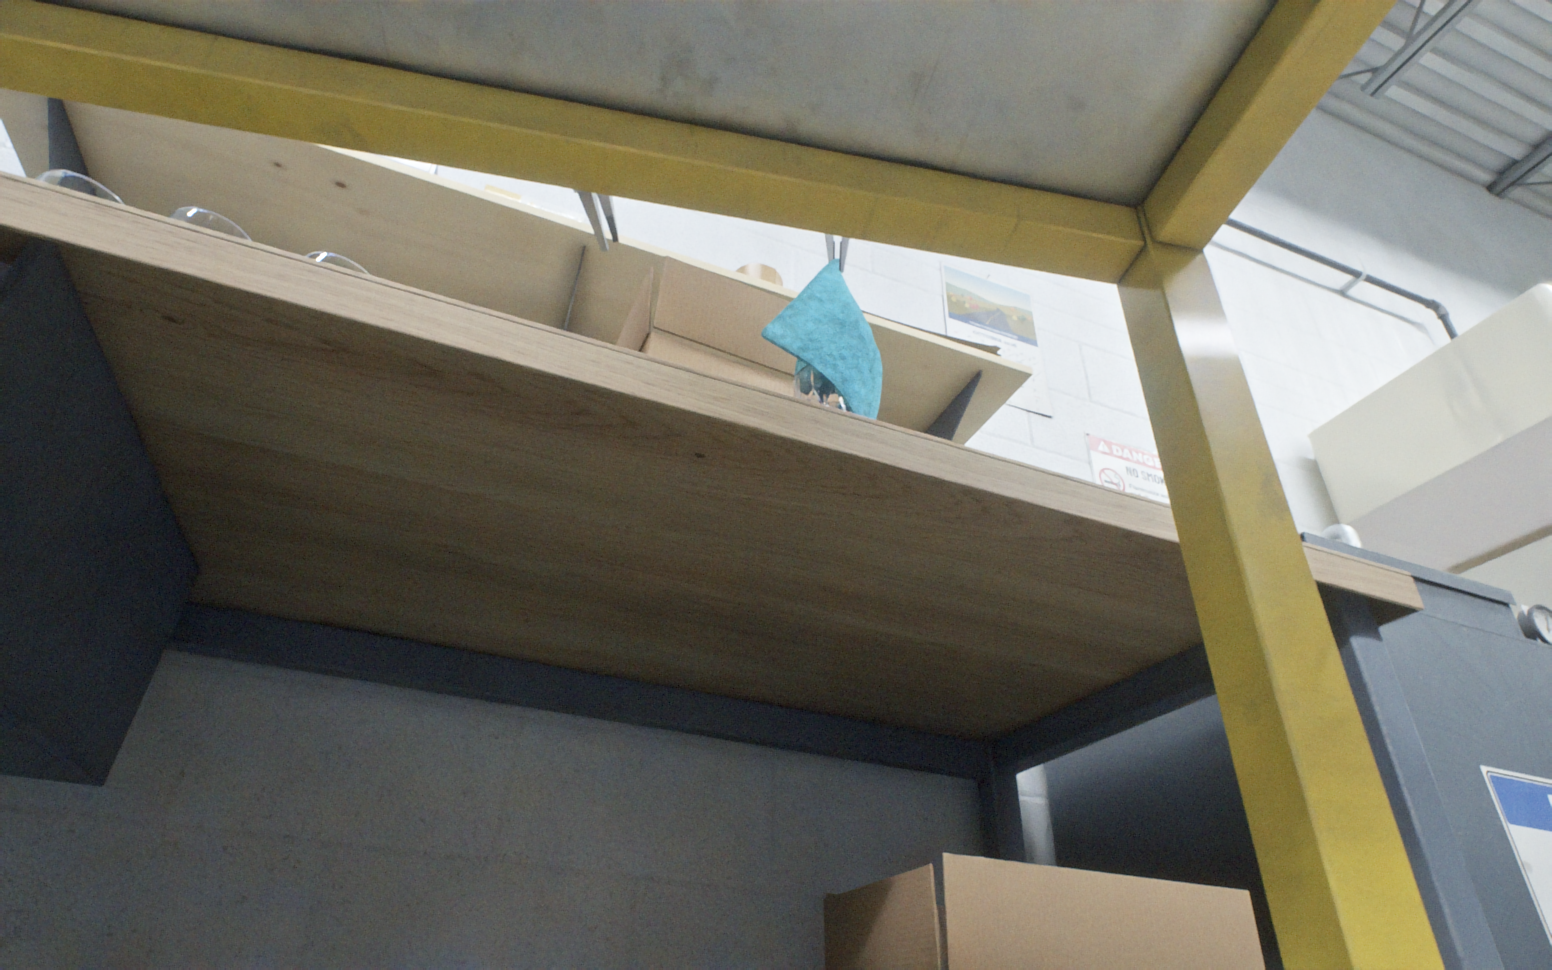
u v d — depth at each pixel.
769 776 1.353
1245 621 0.391
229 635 1.116
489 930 1.115
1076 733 1.253
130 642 0.888
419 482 0.848
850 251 2.079
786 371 0.922
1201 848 1.154
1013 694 1.257
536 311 1.559
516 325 0.649
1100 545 0.885
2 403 0.586
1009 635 1.084
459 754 1.206
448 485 0.850
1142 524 0.794
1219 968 0.835
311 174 1.331
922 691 1.265
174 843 1.041
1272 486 0.429
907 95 0.484
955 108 0.489
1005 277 2.262
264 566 1.024
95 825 1.023
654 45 0.467
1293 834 0.347
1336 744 0.357
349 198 1.366
